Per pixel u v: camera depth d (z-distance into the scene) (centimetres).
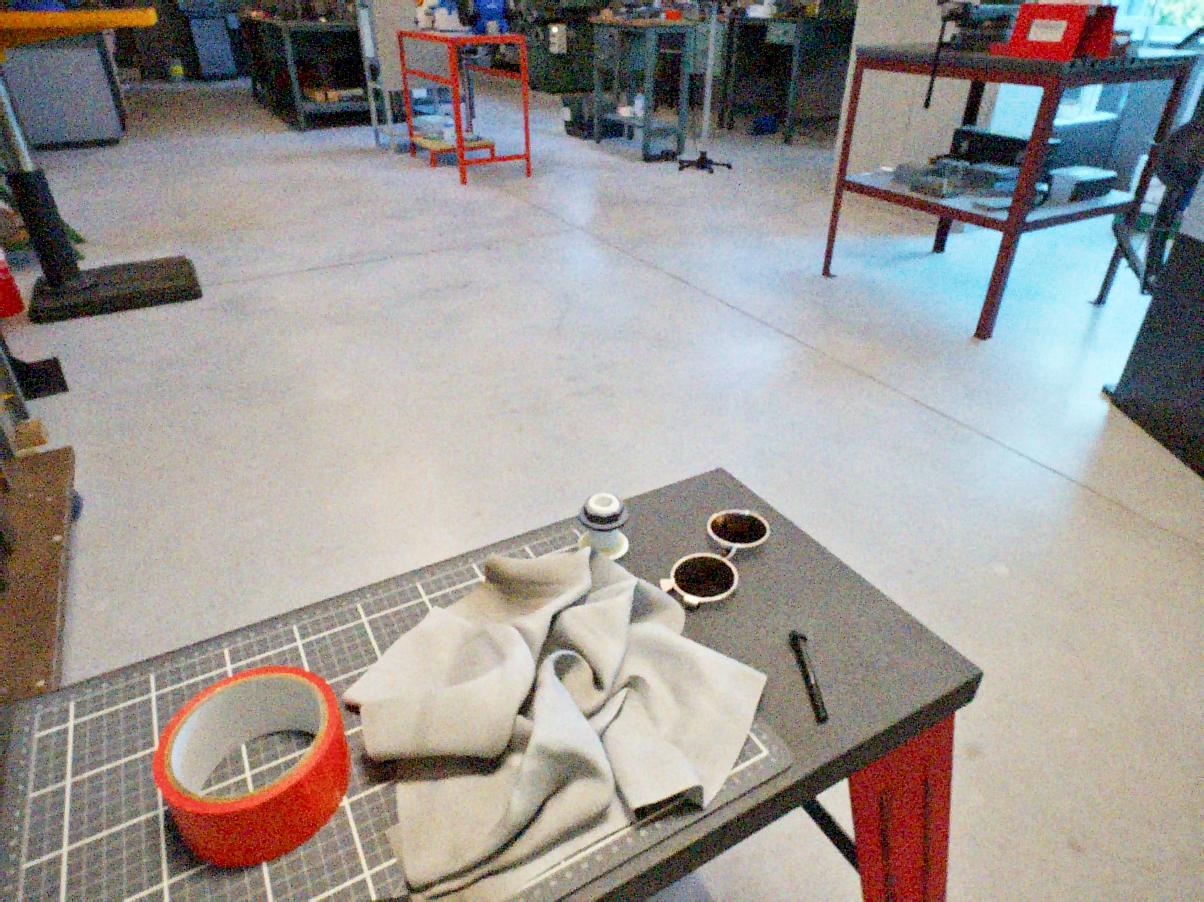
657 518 71.4
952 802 110.7
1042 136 222.4
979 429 204.5
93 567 155.2
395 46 508.4
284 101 792.6
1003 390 224.4
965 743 119.3
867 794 55.2
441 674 54.5
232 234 364.9
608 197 430.8
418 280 307.9
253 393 221.9
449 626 57.2
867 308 281.8
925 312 278.4
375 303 285.4
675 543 68.2
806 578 64.2
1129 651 136.0
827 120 586.7
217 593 148.6
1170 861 103.2
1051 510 172.7
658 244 351.8
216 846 41.7
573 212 401.8
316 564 156.1
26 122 534.4
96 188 447.9
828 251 307.5
